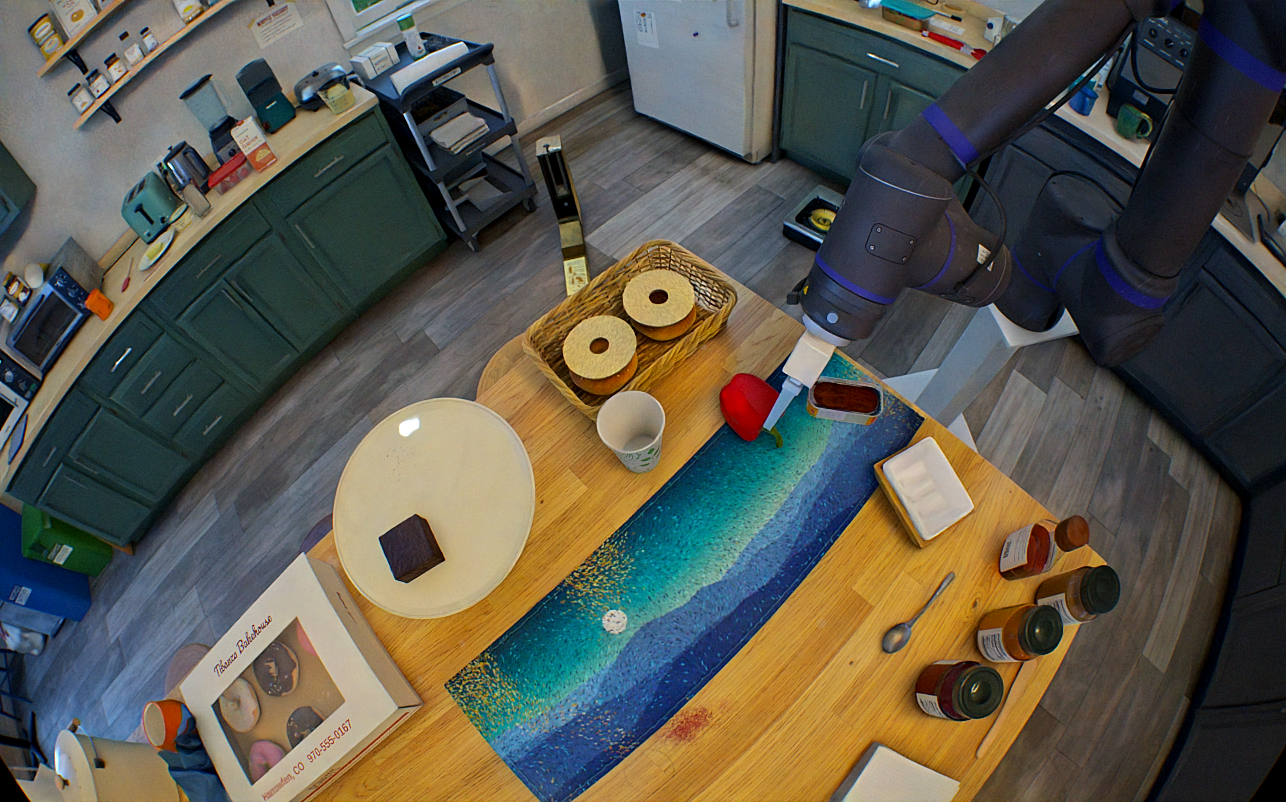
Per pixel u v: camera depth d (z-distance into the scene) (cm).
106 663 125.8
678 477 64.1
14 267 93.2
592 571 58.9
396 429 60.4
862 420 63.3
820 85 181.8
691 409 69.2
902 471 58.0
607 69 287.6
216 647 48.3
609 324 70.8
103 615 139.9
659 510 62.1
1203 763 49.3
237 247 143.1
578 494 64.6
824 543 57.1
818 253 50.1
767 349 72.8
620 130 266.5
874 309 47.4
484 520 52.9
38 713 97.8
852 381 64.7
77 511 121.5
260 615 51.1
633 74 232.3
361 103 147.5
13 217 74.6
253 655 48.0
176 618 141.5
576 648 53.7
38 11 52.9
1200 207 34.2
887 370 169.1
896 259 43.6
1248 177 76.4
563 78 270.0
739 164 238.1
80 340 111.1
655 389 71.5
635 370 70.7
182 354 143.9
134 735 43.6
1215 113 25.3
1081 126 104.4
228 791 36.4
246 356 169.7
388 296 219.4
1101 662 100.0
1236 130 23.7
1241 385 91.9
